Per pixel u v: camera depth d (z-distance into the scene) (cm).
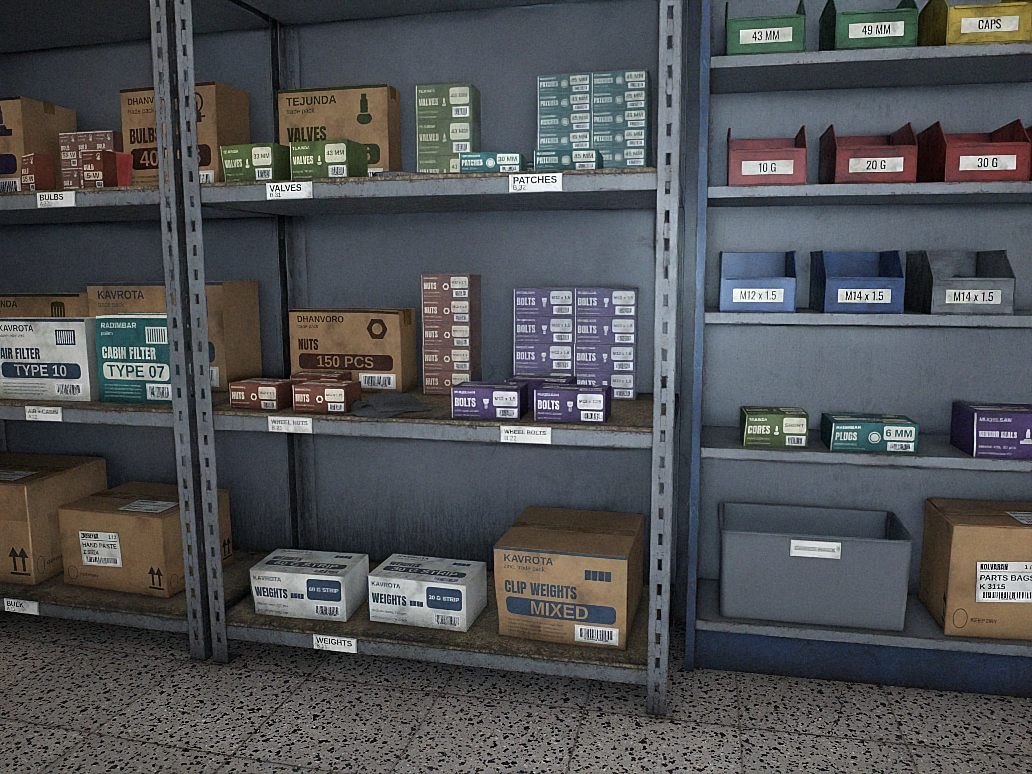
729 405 189.6
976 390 177.0
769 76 163.7
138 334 178.7
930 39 158.6
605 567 162.1
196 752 145.4
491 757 144.2
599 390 155.7
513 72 192.1
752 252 182.6
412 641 168.2
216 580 176.2
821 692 165.5
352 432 164.2
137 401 181.1
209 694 165.8
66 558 197.3
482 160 152.8
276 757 144.1
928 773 137.8
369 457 214.5
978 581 160.8
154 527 188.4
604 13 185.6
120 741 148.6
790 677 171.9
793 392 185.9
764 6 175.9
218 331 195.6
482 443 206.8
